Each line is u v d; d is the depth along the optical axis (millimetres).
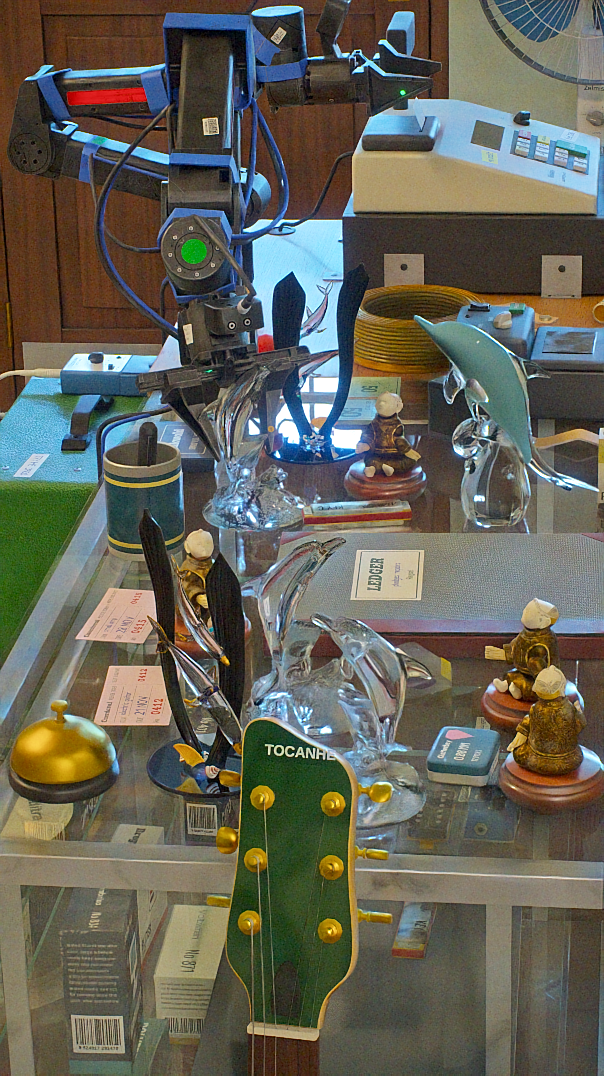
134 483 2239
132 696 2009
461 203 2980
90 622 2146
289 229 3312
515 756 1823
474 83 4858
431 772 1854
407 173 2974
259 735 1503
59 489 3010
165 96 2992
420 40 4841
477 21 4812
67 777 1838
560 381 2564
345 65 2951
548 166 3030
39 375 3339
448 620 2072
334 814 1489
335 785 1490
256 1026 1496
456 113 3167
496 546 2218
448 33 4828
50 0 4902
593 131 4550
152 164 3031
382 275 3016
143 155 3044
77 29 4931
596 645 2046
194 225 2294
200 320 2343
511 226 2973
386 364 2750
